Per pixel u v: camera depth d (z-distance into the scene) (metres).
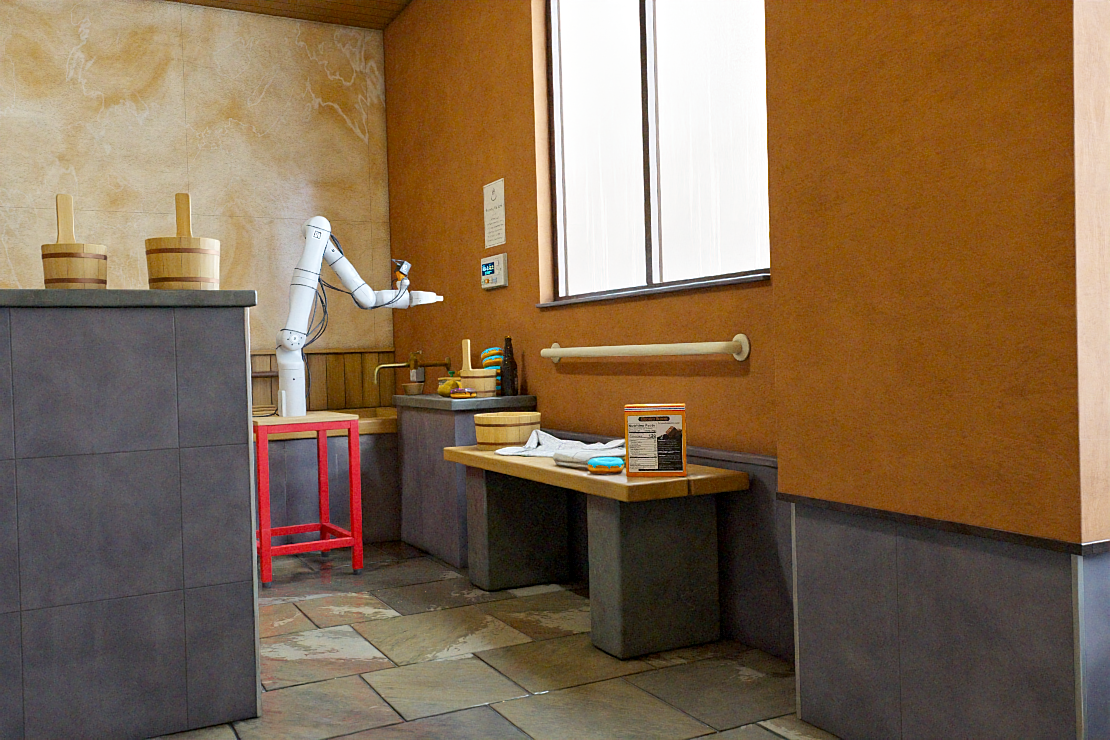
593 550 2.550
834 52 1.860
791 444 2.003
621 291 3.235
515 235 3.806
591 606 2.570
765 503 2.466
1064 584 1.500
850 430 1.855
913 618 1.762
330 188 5.035
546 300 3.648
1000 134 1.548
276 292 4.911
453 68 4.310
